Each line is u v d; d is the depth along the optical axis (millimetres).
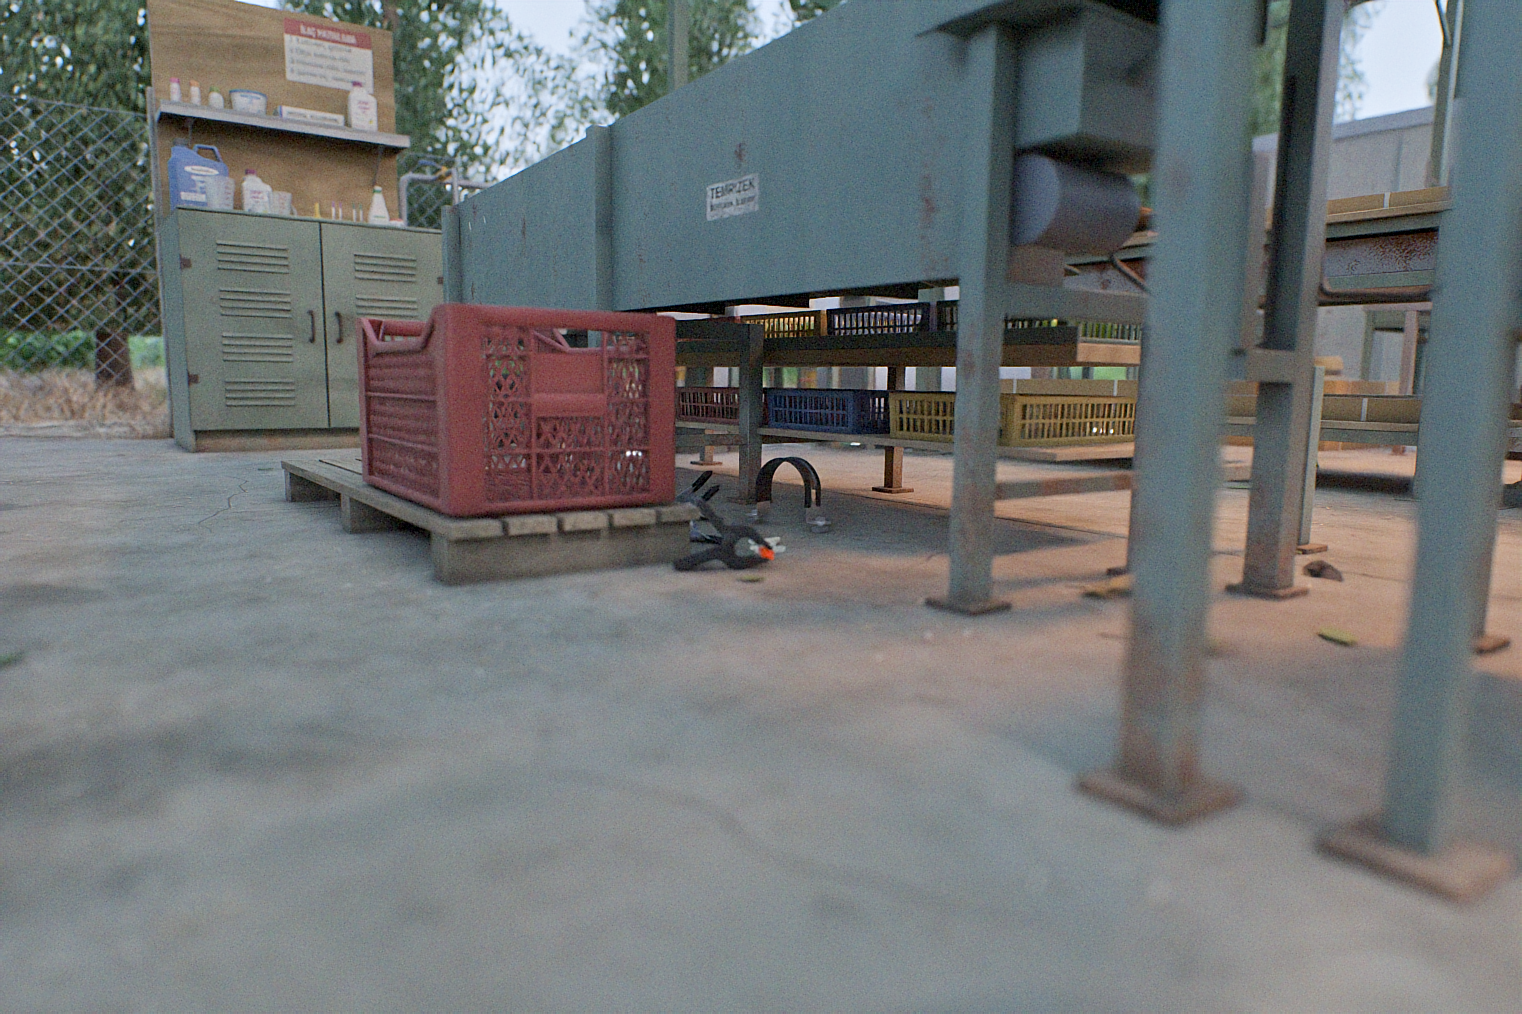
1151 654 686
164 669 980
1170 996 480
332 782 716
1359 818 656
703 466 3309
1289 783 739
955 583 1288
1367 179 7769
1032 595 1379
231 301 3539
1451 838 613
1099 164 1306
